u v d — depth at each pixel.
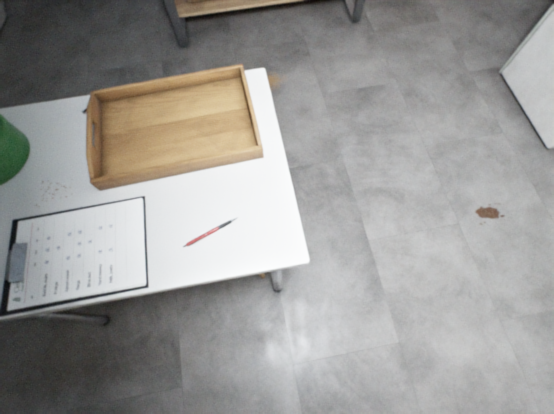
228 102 0.845
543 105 1.574
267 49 1.952
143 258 0.689
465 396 1.223
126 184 0.758
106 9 2.122
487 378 1.245
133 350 1.307
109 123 0.826
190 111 0.836
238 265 0.685
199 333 1.328
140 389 1.252
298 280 1.406
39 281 0.674
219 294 1.389
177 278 0.676
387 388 1.238
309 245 1.467
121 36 2.020
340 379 1.253
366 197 1.555
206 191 0.754
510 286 1.379
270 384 1.251
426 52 1.922
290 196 0.745
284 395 1.236
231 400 1.232
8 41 2.021
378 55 1.918
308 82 1.843
